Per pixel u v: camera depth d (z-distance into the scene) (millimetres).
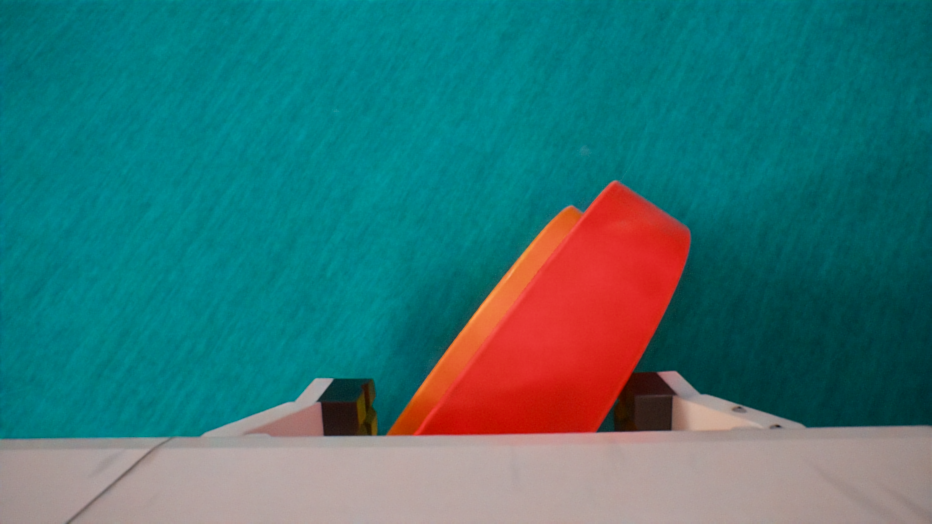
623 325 112
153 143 234
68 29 253
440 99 235
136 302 215
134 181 230
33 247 223
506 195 221
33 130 239
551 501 58
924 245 209
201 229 223
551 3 246
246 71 243
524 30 242
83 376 208
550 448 70
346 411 110
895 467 62
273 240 220
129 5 255
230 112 237
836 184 217
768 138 224
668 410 108
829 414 193
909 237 210
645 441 71
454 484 62
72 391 206
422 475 64
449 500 59
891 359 198
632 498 58
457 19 246
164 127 236
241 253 219
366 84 238
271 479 64
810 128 224
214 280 216
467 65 239
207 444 74
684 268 210
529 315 109
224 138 234
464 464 67
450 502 59
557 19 243
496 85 235
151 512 58
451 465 66
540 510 57
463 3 248
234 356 208
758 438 70
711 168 221
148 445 74
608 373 106
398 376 203
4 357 211
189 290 216
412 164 227
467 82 236
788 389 196
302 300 213
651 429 108
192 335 211
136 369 208
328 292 213
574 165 224
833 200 215
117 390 206
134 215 226
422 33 244
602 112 230
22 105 242
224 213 224
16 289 219
